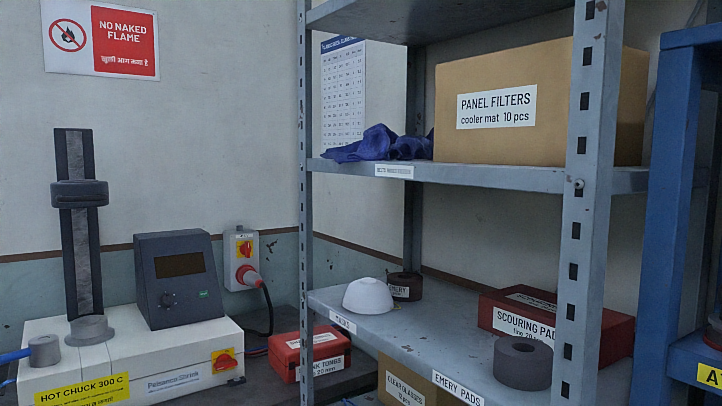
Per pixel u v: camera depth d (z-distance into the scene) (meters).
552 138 0.645
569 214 0.538
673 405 0.796
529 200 1.021
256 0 1.779
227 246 1.756
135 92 1.572
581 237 0.528
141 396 1.183
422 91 1.278
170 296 1.360
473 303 1.076
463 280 1.203
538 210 1.004
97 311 1.421
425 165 0.746
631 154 0.712
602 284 0.543
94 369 1.114
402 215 1.396
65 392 1.083
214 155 1.749
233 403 1.215
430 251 1.302
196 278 1.439
